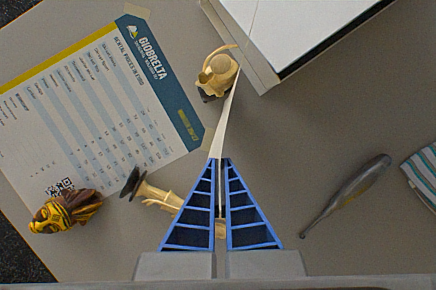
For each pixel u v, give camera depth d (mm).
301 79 361
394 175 389
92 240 390
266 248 88
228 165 132
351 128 375
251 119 368
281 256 81
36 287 57
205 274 76
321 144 377
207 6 339
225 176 119
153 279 75
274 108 367
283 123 371
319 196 390
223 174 122
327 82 363
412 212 399
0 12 1009
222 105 364
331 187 388
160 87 357
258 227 95
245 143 373
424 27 355
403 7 350
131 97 358
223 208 108
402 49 359
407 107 373
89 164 371
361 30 353
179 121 365
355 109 371
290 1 224
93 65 349
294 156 379
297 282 59
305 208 392
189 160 375
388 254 409
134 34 345
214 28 347
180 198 369
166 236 90
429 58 362
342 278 60
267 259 80
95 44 345
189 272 76
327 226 398
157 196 357
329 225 398
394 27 354
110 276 400
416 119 376
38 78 350
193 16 344
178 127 366
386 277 60
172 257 80
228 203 104
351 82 364
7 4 1005
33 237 386
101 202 357
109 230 388
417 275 61
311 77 361
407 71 364
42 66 347
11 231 1153
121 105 359
